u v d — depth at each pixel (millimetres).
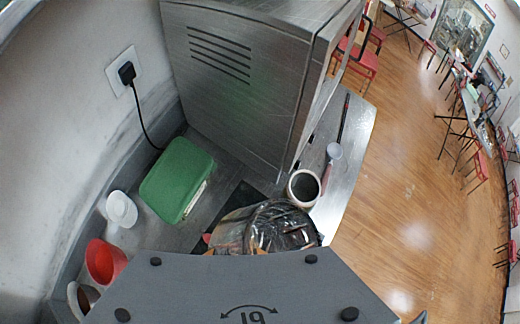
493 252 938
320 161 596
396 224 1344
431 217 1351
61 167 281
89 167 374
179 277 72
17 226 139
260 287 69
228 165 578
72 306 249
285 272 79
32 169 189
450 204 1400
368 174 1542
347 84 2005
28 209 181
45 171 231
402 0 2065
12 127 116
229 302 59
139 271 69
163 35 419
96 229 431
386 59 2389
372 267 1198
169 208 428
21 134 144
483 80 766
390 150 1662
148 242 464
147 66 428
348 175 580
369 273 1178
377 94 1990
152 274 70
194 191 449
